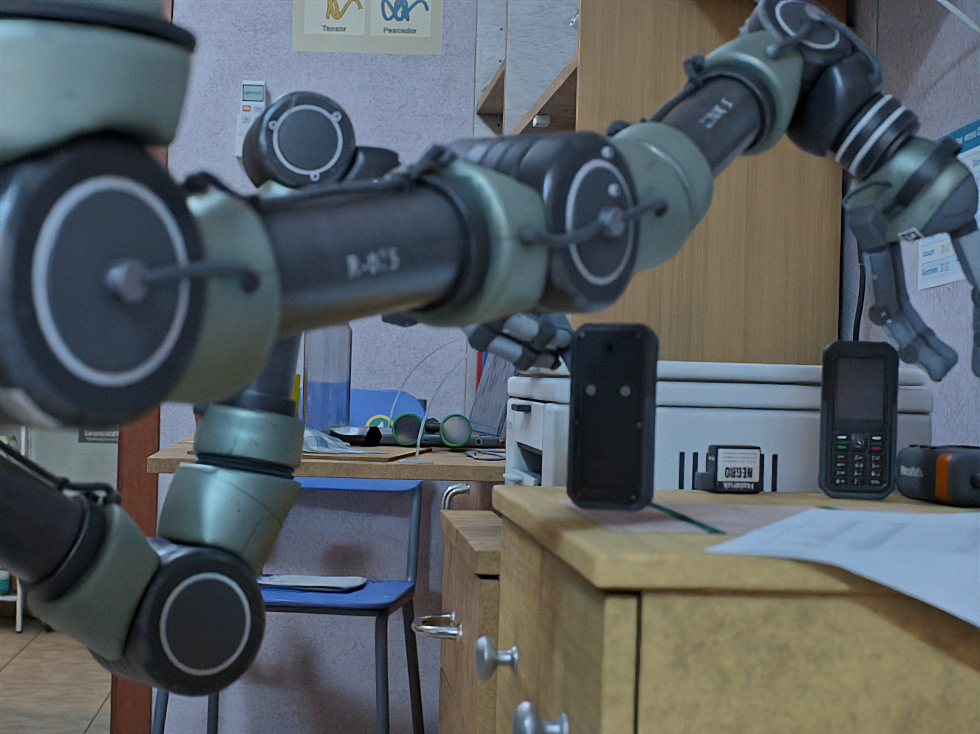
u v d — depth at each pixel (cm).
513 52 302.8
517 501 141.4
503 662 144.5
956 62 184.0
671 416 167.4
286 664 376.7
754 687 102.6
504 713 152.4
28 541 120.7
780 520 127.1
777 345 216.9
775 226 216.9
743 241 216.6
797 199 217.2
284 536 376.7
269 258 81.2
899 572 101.5
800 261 217.2
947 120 186.2
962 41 182.4
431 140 379.5
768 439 168.2
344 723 377.7
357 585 342.9
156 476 373.5
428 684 379.3
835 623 103.0
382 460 216.0
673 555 101.6
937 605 99.9
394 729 378.6
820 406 156.0
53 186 70.3
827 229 217.5
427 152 97.2
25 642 570.0
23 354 69.3
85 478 585.6
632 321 215.4
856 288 216.3
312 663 377.1
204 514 128.4
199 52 375.3
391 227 92.0
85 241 71.2
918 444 158.2
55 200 70.4
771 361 216.9
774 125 126.2
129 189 73.4
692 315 216.0
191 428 375.0
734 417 167.9
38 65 69.5
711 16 216.3
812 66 128.4
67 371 71.1
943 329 185.6
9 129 69.1
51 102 69.6
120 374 73.1
